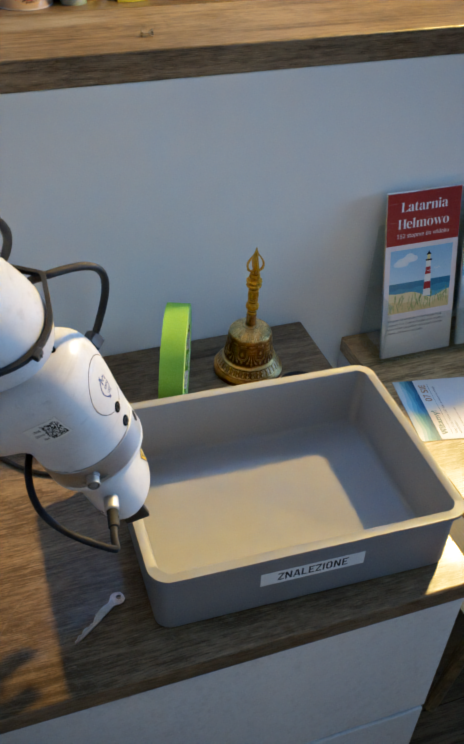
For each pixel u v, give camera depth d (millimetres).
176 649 687
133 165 847
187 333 851
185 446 854
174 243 922
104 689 658
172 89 811
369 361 1057
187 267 948
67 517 791
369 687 827
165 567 747
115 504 604
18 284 474
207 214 913
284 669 746
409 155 953
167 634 698
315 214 961
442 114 933
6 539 768
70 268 519
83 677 665
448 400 1002
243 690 745
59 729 683
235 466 847
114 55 770
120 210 874
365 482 836
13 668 669
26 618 705
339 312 1070
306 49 829
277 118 868
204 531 780
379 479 840
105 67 774
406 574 754
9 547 761
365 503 814
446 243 1015
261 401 846
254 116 858
